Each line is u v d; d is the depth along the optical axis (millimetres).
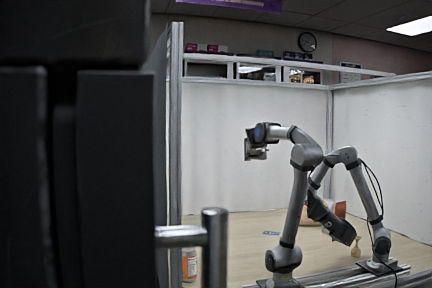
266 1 2675
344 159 1198
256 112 2154
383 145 1781
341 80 5011
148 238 204
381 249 1121
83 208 193
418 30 4326
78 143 190
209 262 255
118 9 190
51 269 190
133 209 201
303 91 2240
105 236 197
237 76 4248
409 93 1593
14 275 182
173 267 899
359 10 3797
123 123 196
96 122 192
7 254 180
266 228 1817
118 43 192
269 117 2185
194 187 2086
